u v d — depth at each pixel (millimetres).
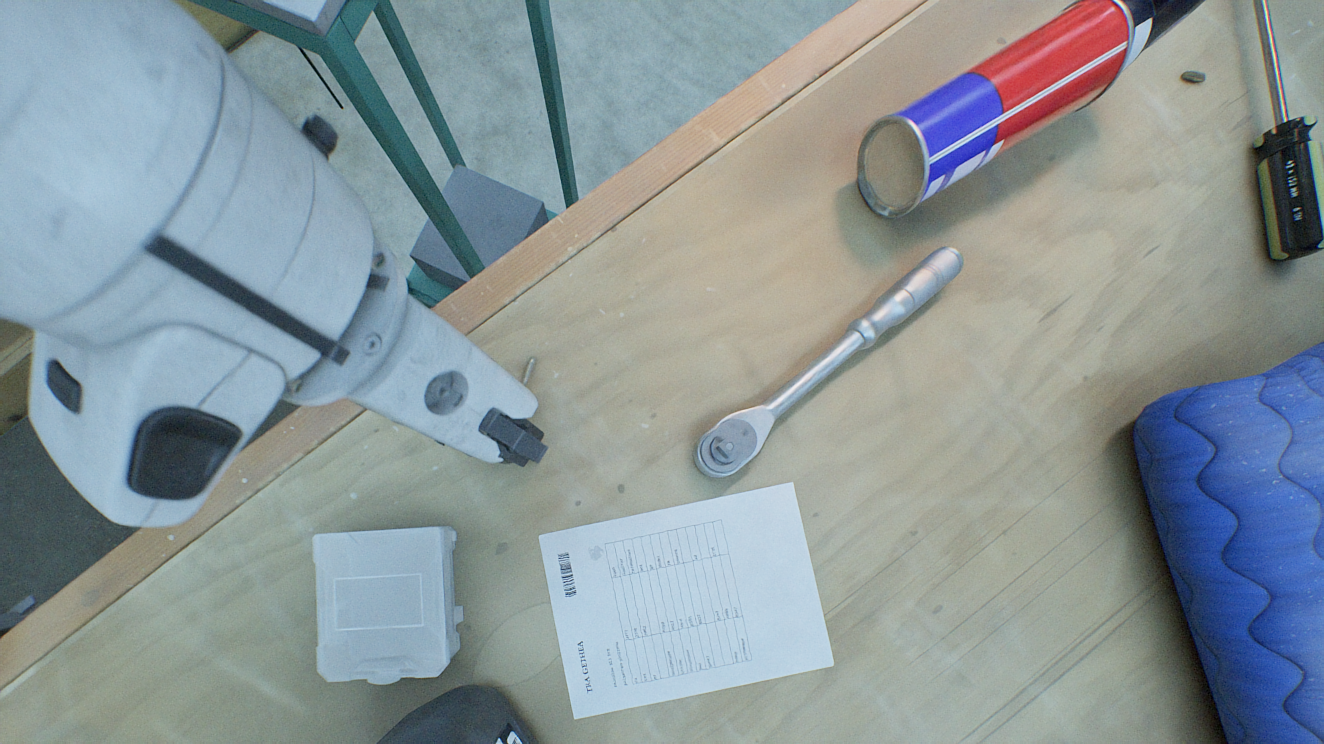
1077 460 326
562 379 339
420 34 1383
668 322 340
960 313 335
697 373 337
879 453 330
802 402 334
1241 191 336
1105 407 328
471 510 334
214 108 90
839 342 316
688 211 345
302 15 357
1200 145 339
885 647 321
